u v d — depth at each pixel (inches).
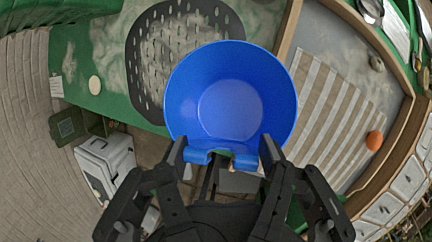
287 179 2.93
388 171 10.07
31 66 11.45
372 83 7.85
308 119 11.57
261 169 15.26
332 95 9.89
